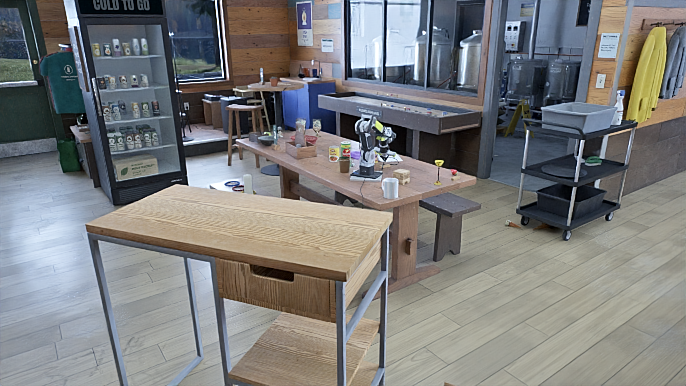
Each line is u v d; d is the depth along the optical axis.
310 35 7.700
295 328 1.932
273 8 7.962
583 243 3.738
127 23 4.214
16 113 6.417
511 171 5.634
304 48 7.940
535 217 3.882
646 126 4.621
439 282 3.188
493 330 2.676
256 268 1.699
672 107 4.864
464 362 2.422
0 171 5.874
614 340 2.578
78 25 4.035
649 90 4.148
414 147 5.285
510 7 9.297
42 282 3.247
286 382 1.636
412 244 2.991
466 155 5.494
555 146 6.792
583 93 4.209
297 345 1.828
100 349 2.553
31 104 6.488
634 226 4.045
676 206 4.482
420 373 2.348
